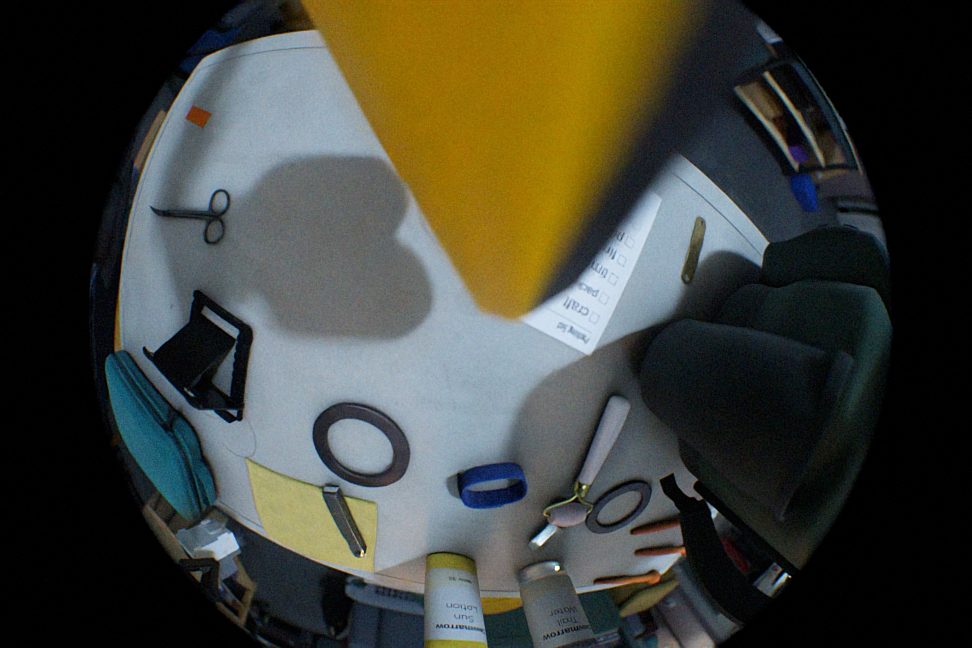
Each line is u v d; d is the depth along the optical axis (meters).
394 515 0.214
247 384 0.178
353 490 0.205
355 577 0.798
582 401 0.216
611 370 0.215
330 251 0.174
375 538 0.215
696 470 0.175
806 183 1.031
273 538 0.203
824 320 0.084
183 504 0.119
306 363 0.183
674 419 0.140
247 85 0.131
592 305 0.203
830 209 1.242
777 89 0.514
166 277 0.147
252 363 0.176
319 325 0.181
